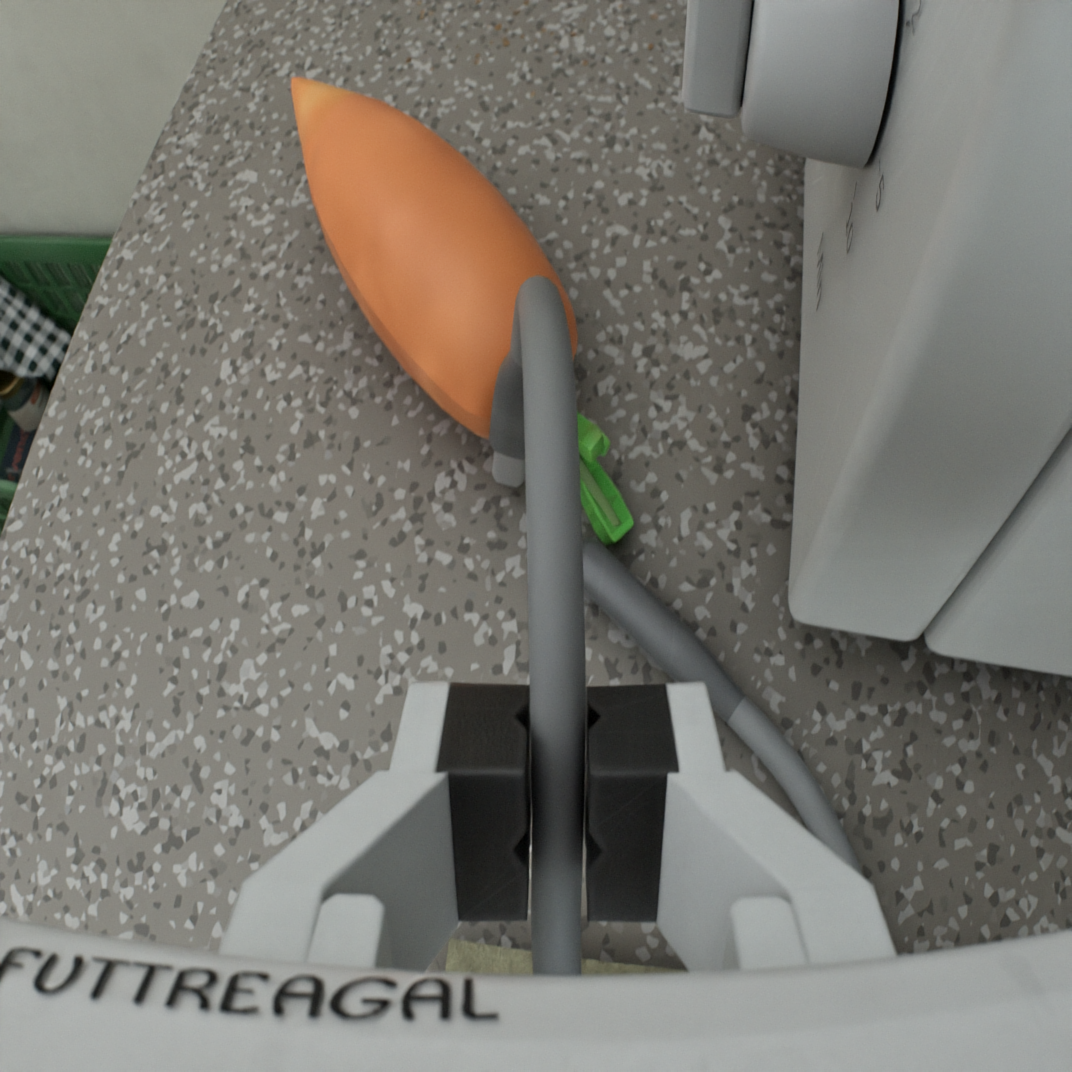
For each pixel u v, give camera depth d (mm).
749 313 227
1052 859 173
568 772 97
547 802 99
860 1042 50
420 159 198
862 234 136
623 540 207
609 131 254
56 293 1253
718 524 207
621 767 90
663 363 223
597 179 247
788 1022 52
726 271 233
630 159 249
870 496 135
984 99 77
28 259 1115
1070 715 184
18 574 214
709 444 214
